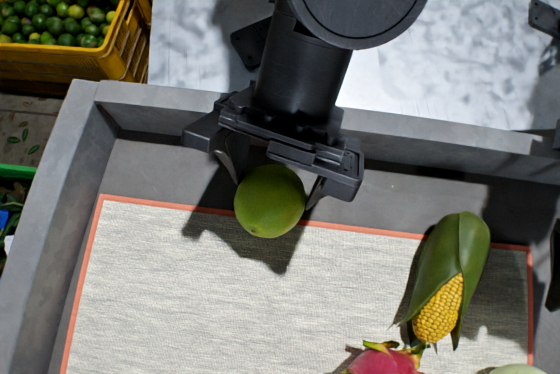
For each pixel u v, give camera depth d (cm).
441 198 39.4
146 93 35.0
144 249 36.9
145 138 41.1
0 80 115.7
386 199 39.3
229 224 37.8
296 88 20.6
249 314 35.2
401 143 35.5
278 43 20.2
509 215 38.9
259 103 22.2
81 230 36.8
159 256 36.7
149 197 39.0
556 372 33.7
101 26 106.8
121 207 38.2
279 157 20.4
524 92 51.3
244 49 51.3
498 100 50.7
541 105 50.7
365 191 39.6
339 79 21.3
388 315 35.3
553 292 27.5
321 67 20.0
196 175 39.8
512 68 52.6
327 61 19.9
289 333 34.7
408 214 38.8
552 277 27.7
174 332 34.5
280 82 20.8
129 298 35.4
